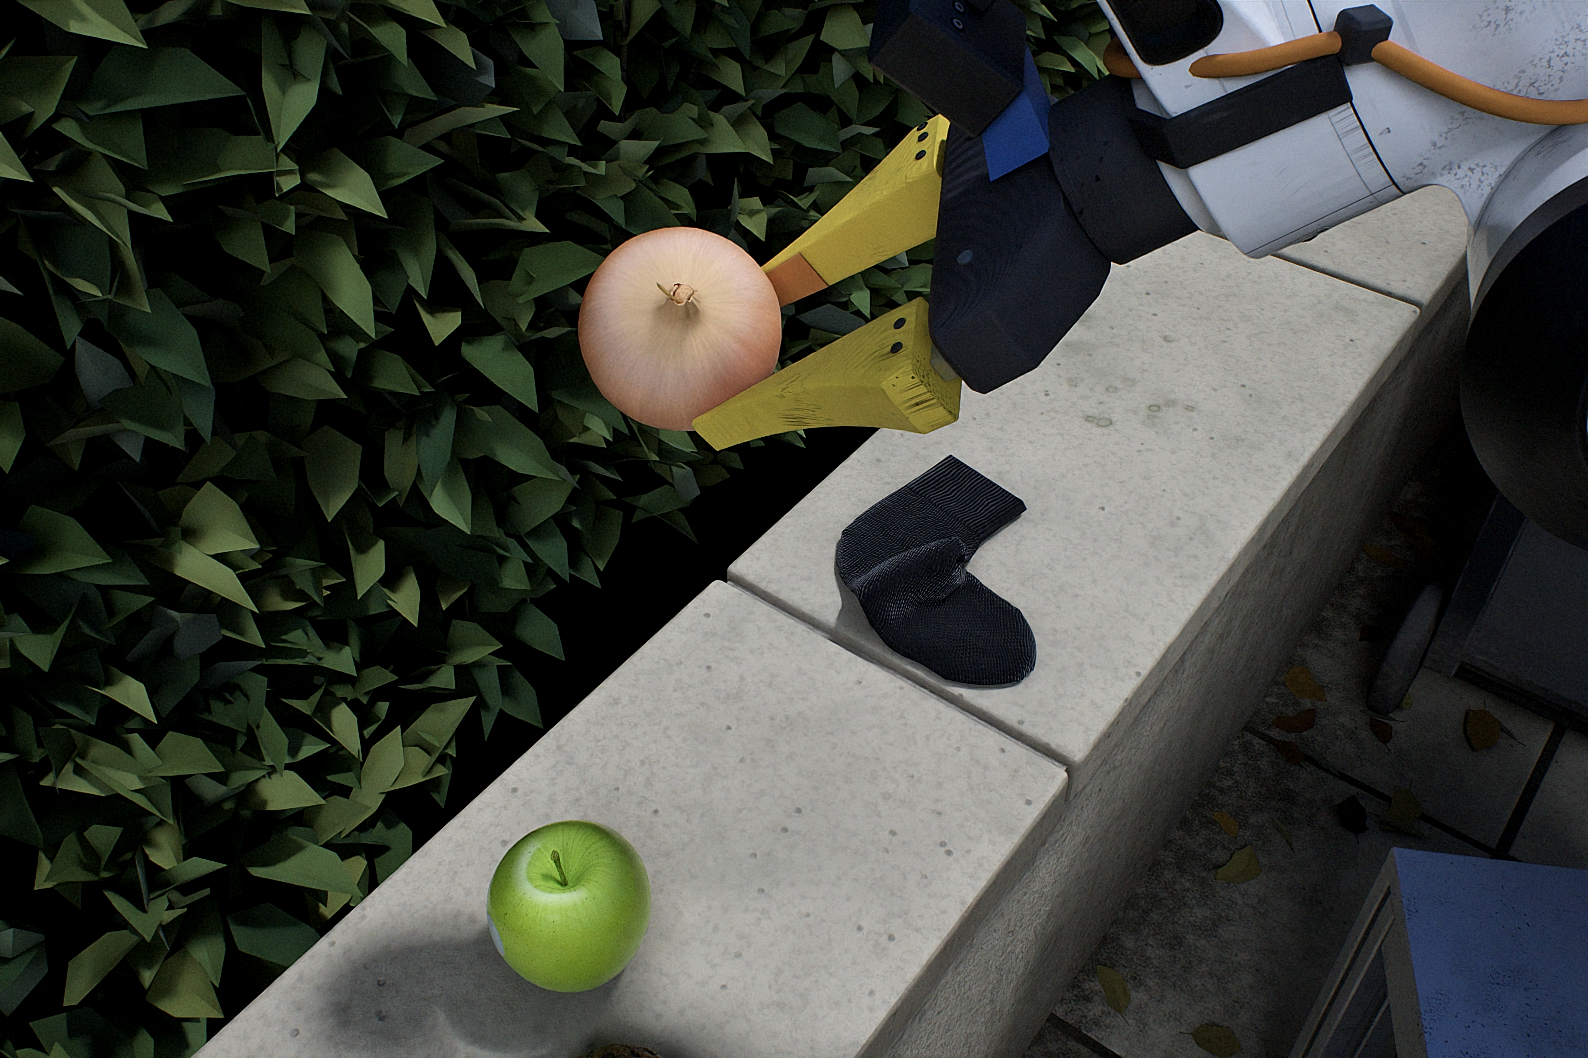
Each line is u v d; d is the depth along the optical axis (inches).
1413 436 64.24
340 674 38.04
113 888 41.80
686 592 63.68
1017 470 38.59
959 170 18.94
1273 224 16.26
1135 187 16.81
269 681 36.17
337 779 36.61
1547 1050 32.04
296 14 26.97
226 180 27.13
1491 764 57.92
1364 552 66.60
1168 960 51.91
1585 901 34.71
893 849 30.16
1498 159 15.71
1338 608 64.11
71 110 25.48
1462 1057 31.95
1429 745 58.64
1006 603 34.59
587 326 20.21
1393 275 44.96
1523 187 14.84
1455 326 60.12
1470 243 16.51
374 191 28.24
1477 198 15.94
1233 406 40.40
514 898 25.94
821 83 47.11
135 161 25.16
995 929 37.41
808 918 29.02
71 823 31.87
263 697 33.90
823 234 20.89
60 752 29.52
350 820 36.32
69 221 25.82
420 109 31.86
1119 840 46.84
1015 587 35.49
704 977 28.12
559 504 41.41
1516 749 58.44
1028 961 42.95
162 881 31.40
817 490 38.12
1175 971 51.60
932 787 31.28
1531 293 12.86
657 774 31.62
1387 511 68.22
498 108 32.51
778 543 36.71
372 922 29.08
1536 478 13.38
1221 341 42.57
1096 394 40.86
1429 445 70.76
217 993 47.67
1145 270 45.27
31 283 31.95
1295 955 51.99
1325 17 14.82
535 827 30.67
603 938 25.98
